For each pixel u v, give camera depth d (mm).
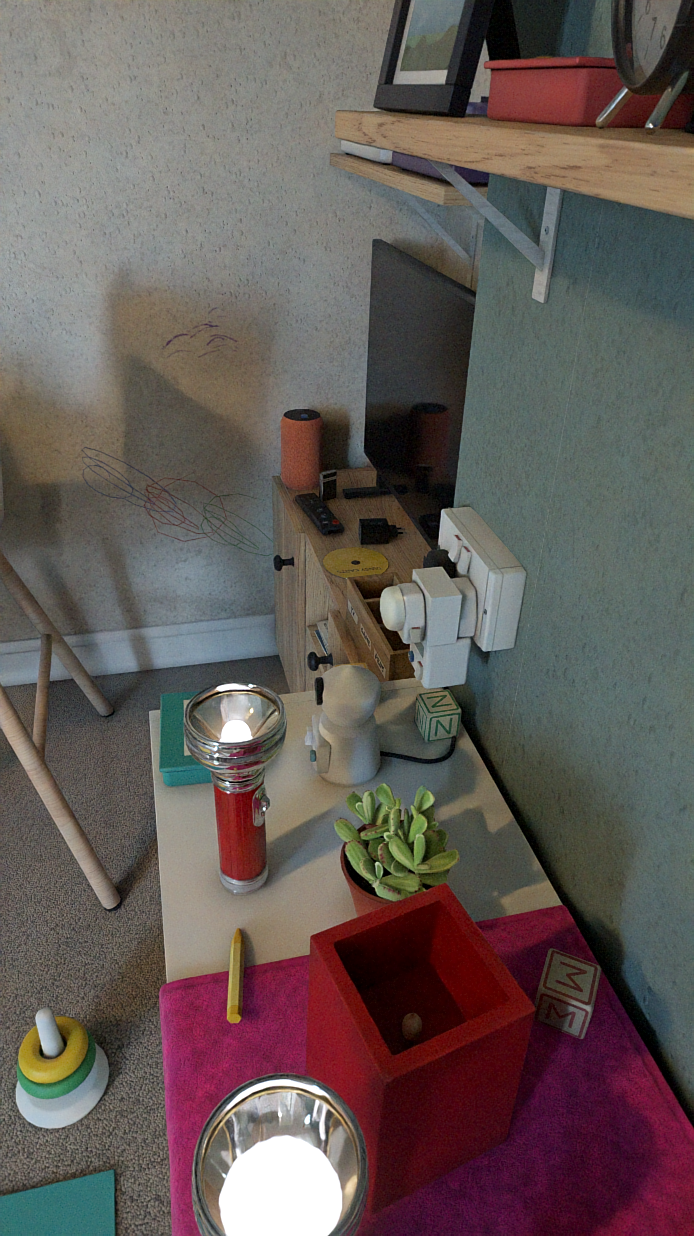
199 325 1635
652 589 565
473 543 798
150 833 1581
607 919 675
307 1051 569
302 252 1608
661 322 524
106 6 1338
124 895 1458
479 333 803
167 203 1509
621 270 561
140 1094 1171
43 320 1564
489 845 770
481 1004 508
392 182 1165
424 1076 447
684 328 503
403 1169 496
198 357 1668
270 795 818
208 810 798
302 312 1669
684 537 525
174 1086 573
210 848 759
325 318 1686
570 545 670
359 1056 462
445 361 1254
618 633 613
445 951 540
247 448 1795
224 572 1945
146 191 1491
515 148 376
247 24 1395
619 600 607
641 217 533
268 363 1708
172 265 1566
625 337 565
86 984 1312
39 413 1653
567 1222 510
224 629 2014
